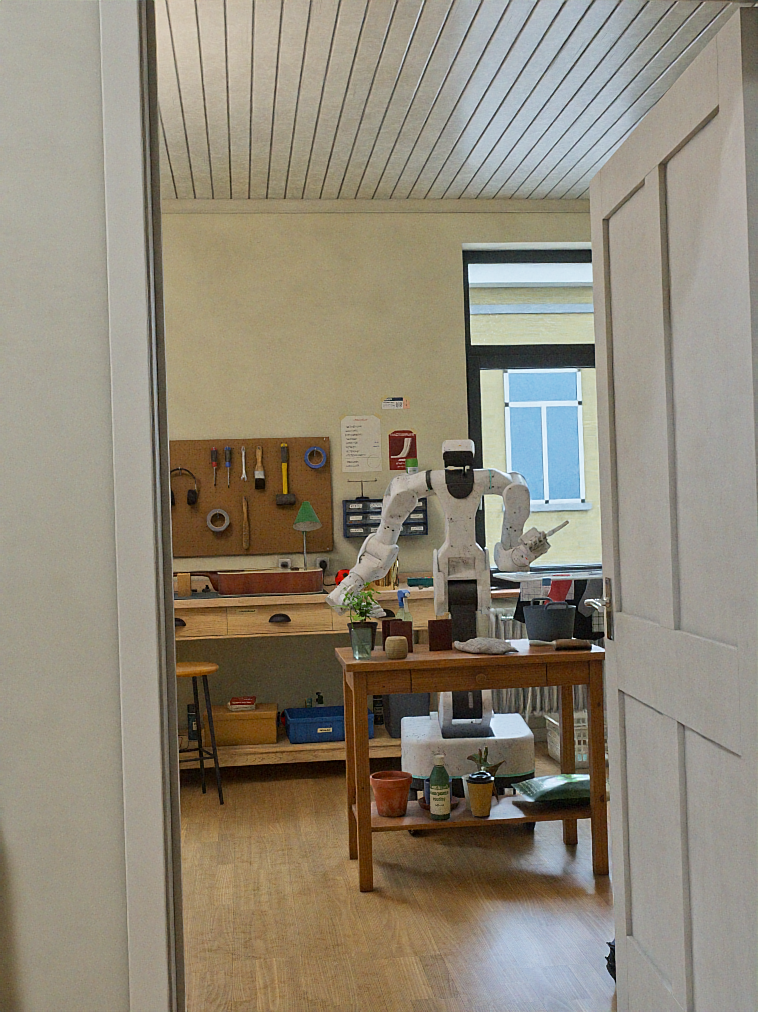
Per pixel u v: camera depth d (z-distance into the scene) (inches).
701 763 86.22
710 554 82.91
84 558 61.87
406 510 178.42
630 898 106.68
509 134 199.98
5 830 61.23
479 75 172.36
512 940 131.57
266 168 215.01
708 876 85.48
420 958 127.15
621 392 104.41
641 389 98.30
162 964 61.57
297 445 237.03
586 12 151.83
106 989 61.75
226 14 148.94
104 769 61.87
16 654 61.40
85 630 61.83
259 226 237.56
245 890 152.24
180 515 234.10
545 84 176.90
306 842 173.65
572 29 156.89
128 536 61.61
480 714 176.23
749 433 73.60
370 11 149.17
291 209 237.77
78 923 61.62
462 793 180.82
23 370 61.60
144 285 61.86
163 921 61.60
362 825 150.08
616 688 107.22
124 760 61.46
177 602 208.37
